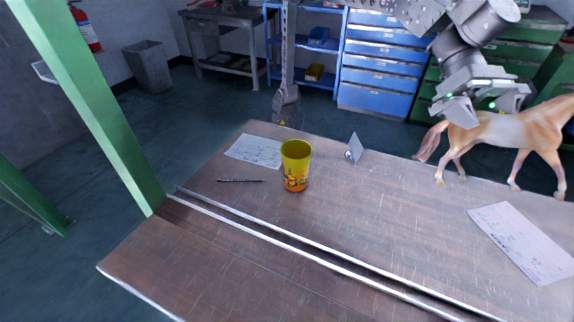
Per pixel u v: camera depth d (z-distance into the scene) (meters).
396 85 2.336
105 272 0.528
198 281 0.512
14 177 1.362
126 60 2.849
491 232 0.588
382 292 0.493
